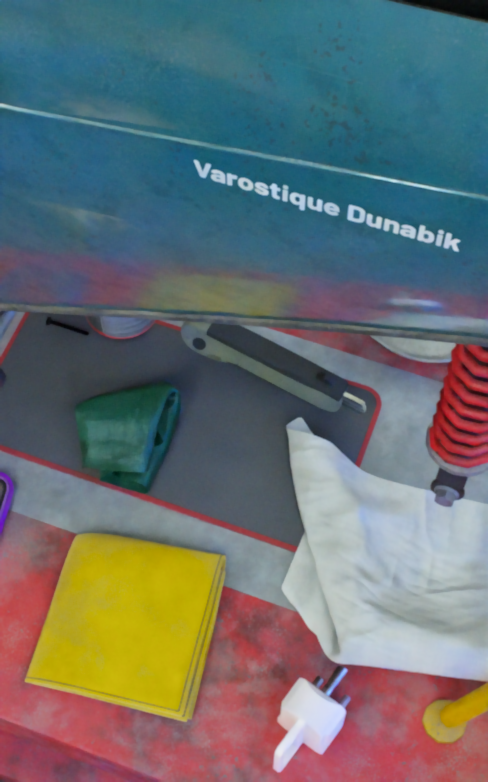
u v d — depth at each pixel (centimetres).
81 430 105.6
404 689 98.3
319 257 47.5
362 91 40.1
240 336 109.2
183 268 52.7
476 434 75.3
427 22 38.1
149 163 46.0
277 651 99.9
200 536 104.9
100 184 48.3
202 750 95.9
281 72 40.8
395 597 100.9
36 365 113.3
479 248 43.2
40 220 52.8
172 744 96.1
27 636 100.6
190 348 114.1
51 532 105.2
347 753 95.7
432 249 44.2
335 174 42.6
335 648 99.5
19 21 43.4
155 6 41.0
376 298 49.8
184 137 44.0
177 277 54.0
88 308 62.5
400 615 98.5
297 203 44.6
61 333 115.0
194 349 113.4
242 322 57.8
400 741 96.2
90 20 42.3
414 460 108.5
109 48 42.7
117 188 48.1
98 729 96.7
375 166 41.8
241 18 40.2
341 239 45.7
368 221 44.0
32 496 106.9
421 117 40.0
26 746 141.3
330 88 40.5
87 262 55.5
